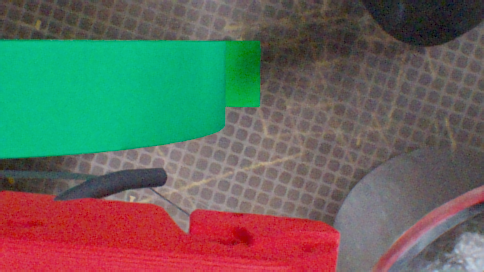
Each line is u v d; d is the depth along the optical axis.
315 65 0.261
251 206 0.269
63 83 0.150
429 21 0.220
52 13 0.261
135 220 0.092
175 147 0.266
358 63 0.261
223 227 0.095
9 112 0.146
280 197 0.268
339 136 0.264
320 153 0.265
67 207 0.096
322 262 0.091
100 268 0.079
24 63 0.146
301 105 0.263
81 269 0.079
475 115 0.262
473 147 0.264
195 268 0.079
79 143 0.153
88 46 0.151
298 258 0.088
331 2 0.258
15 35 0.262
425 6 0.211
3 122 0.146
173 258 0.080
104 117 0.155
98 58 0.153
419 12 0.217
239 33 0.260
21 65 0.146
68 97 0.151
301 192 0.267
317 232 0.095
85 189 0.102
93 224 0.089
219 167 0.267
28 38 0.262
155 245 0.082
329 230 0.096
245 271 0.080
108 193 0.106
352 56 0.260
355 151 0.265
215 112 0.188
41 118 0.149
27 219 0.089
